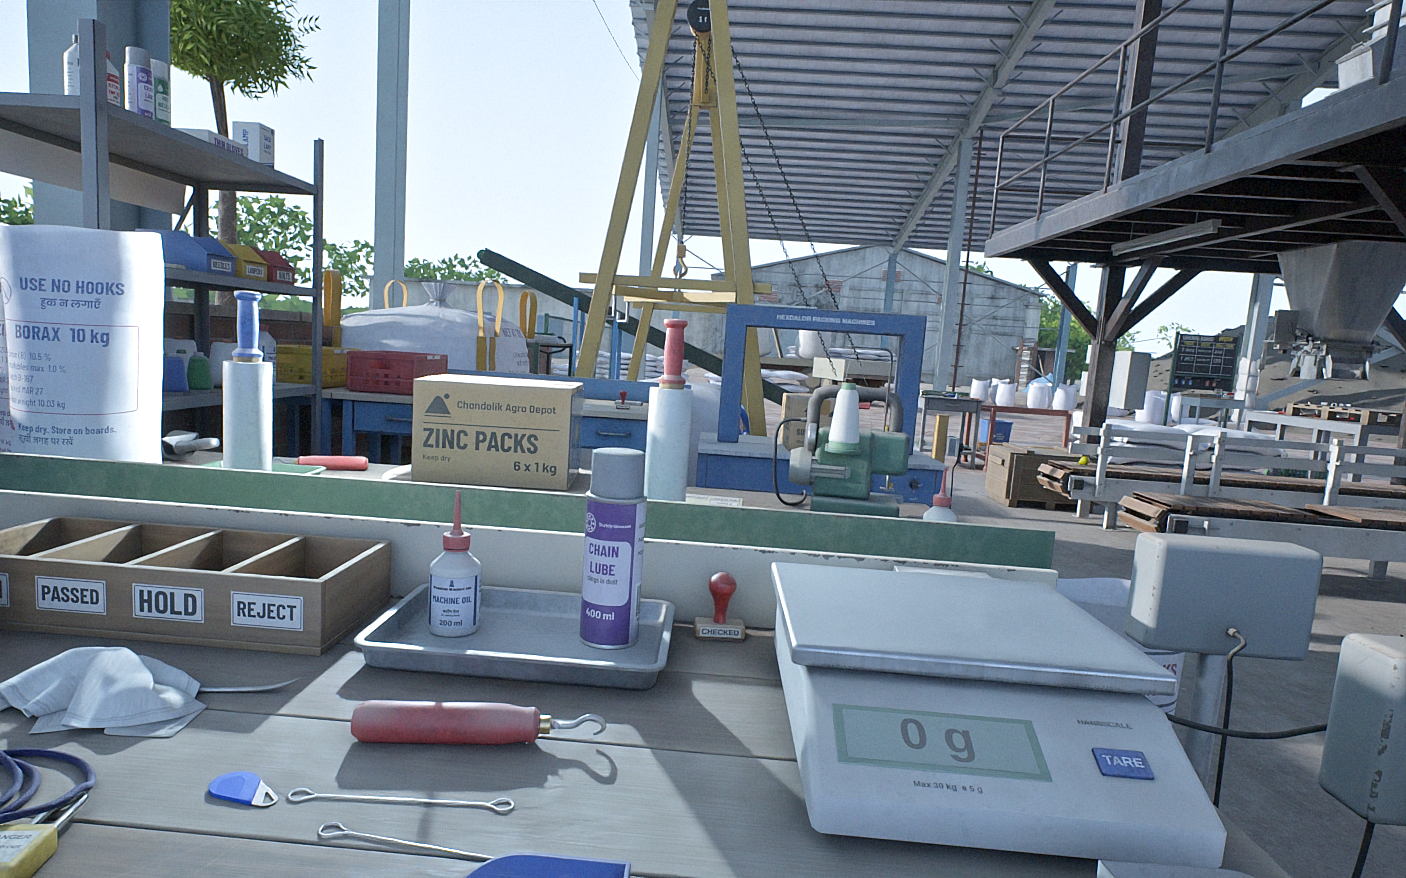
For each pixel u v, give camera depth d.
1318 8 3.356
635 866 0.526
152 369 1.511
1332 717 0.878
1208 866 0.543
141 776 0.592
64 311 1.428
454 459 1.538
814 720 0.604
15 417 1.445
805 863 0.540
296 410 3.850
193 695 0.715
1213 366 11.761
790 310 3.359
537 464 1.542
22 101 1.989
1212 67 4.068
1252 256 6.579
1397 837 2.186
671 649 0.904
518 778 0.621
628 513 0.864
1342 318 5.933
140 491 1.281
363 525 1.004
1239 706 2.996
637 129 3.808
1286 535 4.673
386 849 0.528
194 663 0.789
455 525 0.891
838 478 1.673
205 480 1.273
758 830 0.574
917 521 1.217
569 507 1.245
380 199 11.329
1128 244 5.788
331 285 4.132
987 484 7.358
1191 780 0.571
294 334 3.963
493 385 1.522
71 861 0.497
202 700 0.714
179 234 2.494
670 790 0.618
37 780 0.570
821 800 0.553
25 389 1.434
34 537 0.964
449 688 0.769
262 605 0.820
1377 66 5.761
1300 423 9.090
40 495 1.024
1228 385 11.783
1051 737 0.597
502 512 1.252
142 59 2.264
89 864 0.495
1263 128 3.656
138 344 1.477
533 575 1.000
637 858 0.534
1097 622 0.746
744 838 0.564
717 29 3.731
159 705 0.667
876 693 0.626
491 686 0.780
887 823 0.552
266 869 0.501
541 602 0.980
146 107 2.284
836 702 0.617
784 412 3.491
